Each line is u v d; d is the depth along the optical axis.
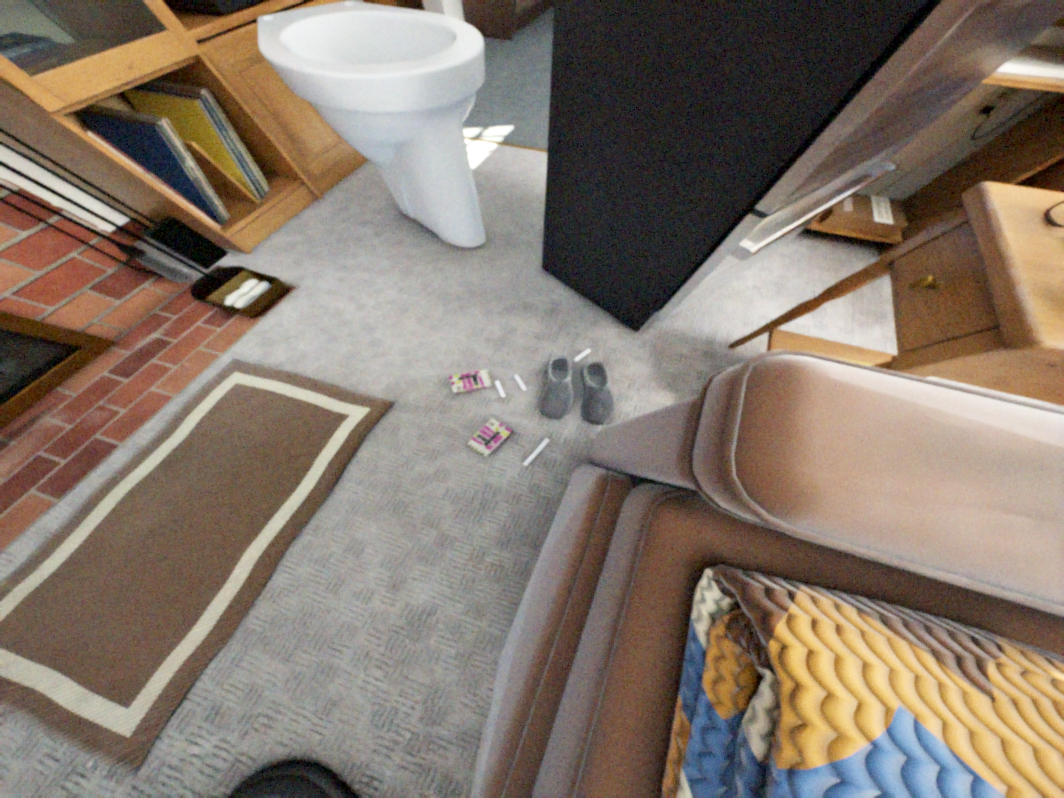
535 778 0.275
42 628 0.584
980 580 0.154
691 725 0.194
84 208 0.681
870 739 0.143
